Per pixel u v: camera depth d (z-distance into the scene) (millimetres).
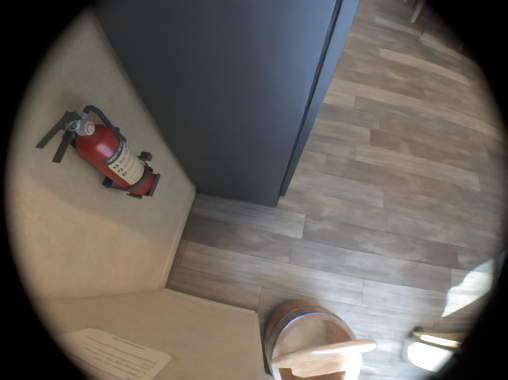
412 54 2314
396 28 2506
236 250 1483
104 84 602
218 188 1449
